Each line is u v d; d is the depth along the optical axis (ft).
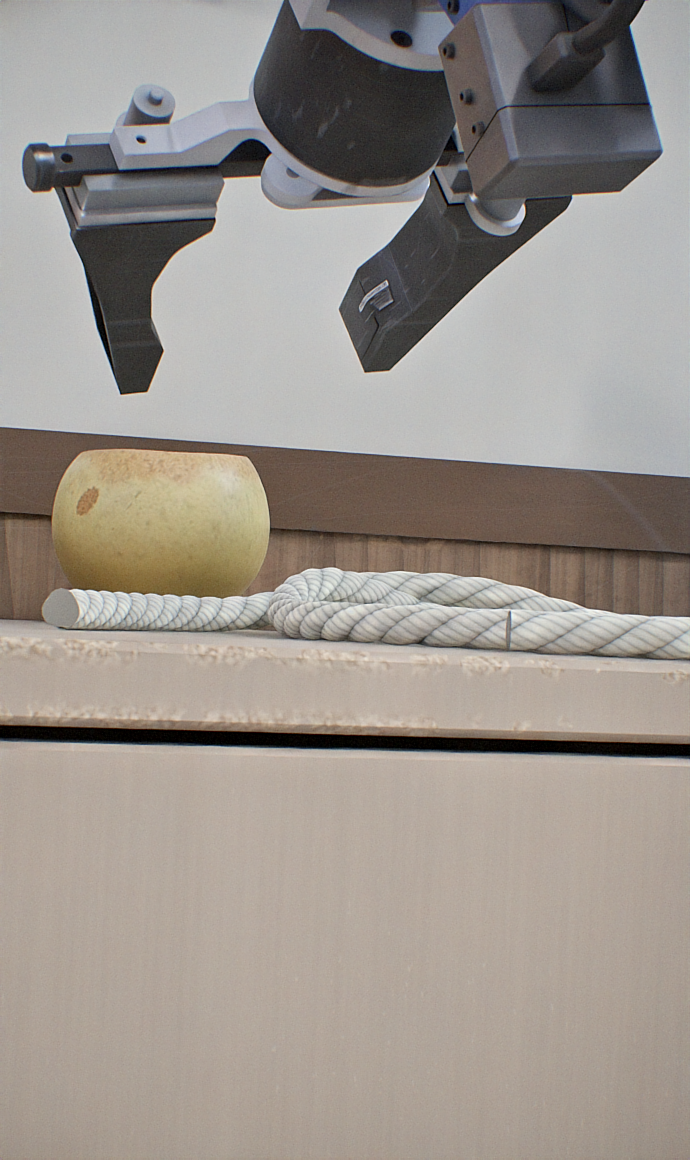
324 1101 2.003
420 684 2.027
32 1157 1.914
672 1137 2.122
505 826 2.061
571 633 2.319
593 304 3.643
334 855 2.004
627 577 3.660
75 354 3.354
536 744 3.574
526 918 2.069
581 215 3.634
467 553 3.564
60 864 1.920
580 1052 2.088
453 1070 2.045
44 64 3.334
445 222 2.743
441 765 2.039
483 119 2.202
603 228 3.648
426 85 2.417
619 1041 2.102
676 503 3.680
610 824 2.097
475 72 2.205
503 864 2.060
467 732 2.046
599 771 2.093
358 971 2.013
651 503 3.664
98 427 3.366
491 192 2.216
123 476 2.988
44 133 3.335
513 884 2.064
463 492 3.551
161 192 2.519
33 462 3.318
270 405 3.458
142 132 2.506
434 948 2.038
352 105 2.436
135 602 2.634
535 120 2.184
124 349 2.688
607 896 2.097
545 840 2.074
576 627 2.321
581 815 2.087
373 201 2.555
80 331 3.356
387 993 2.023
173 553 2.977
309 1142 1.999
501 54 2.190
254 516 3.031
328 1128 2.005
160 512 2.972
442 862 2.040
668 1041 2.119
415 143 2.482
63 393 3.348
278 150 2.513
